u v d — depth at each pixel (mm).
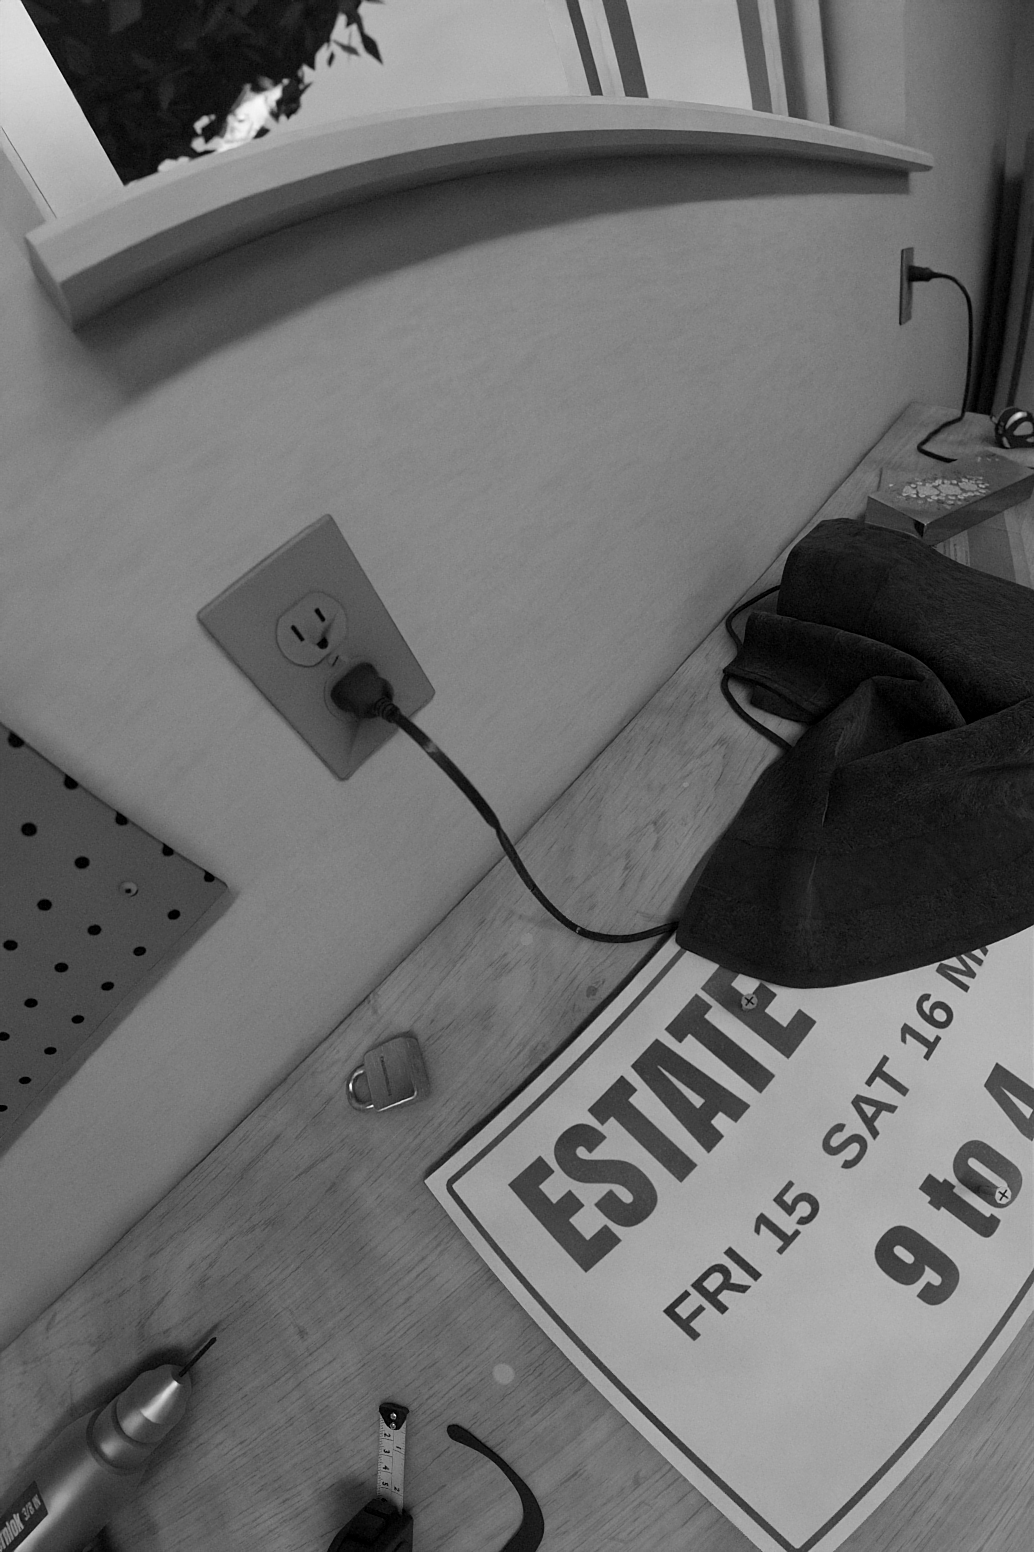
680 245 241
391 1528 111
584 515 300
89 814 156
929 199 455
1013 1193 149
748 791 345
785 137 200
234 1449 150
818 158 262
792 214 288
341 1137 275
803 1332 147
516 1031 293
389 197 140
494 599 283
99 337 109
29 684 141
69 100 93
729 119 171
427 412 203
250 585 183
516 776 369
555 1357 173
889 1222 165
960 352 895
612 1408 150
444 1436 152
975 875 243
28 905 148
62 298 83
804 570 352
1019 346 848
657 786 370
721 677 414
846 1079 213
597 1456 135
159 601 165
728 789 351
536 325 214
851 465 589
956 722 267
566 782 419
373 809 289
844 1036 226
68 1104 205
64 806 148
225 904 242
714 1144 215
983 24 342
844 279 384
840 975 241
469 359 202
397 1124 273
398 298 167
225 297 128
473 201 160
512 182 164
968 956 224
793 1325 150
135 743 179
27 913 148
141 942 191
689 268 255
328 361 164
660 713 410
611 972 299
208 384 141
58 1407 161
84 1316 208
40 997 161
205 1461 144
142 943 191
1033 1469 74
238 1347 193
